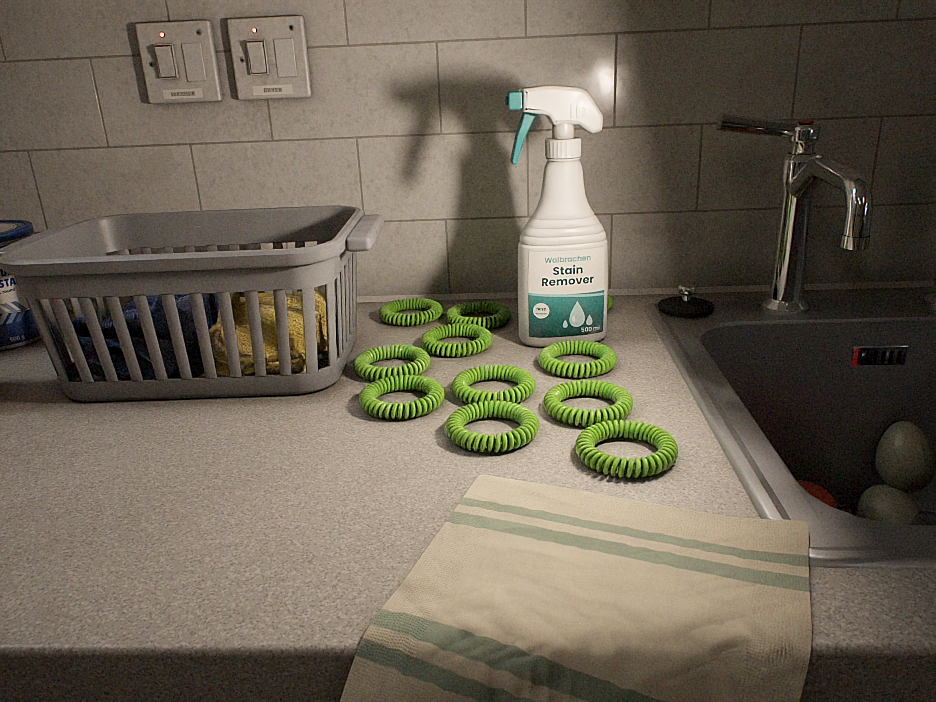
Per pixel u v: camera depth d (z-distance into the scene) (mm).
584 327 771
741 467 535
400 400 675
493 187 904
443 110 875
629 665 381
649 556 450
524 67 854
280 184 914
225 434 626
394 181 907
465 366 743
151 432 636
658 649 382
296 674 398
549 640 388
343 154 898
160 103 878
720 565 439
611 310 885
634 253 926
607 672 380
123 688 407
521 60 851
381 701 384
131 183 922
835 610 402
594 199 904
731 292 930
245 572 454
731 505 498
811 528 467
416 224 924
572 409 614
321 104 878
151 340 667
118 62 871
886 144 867
